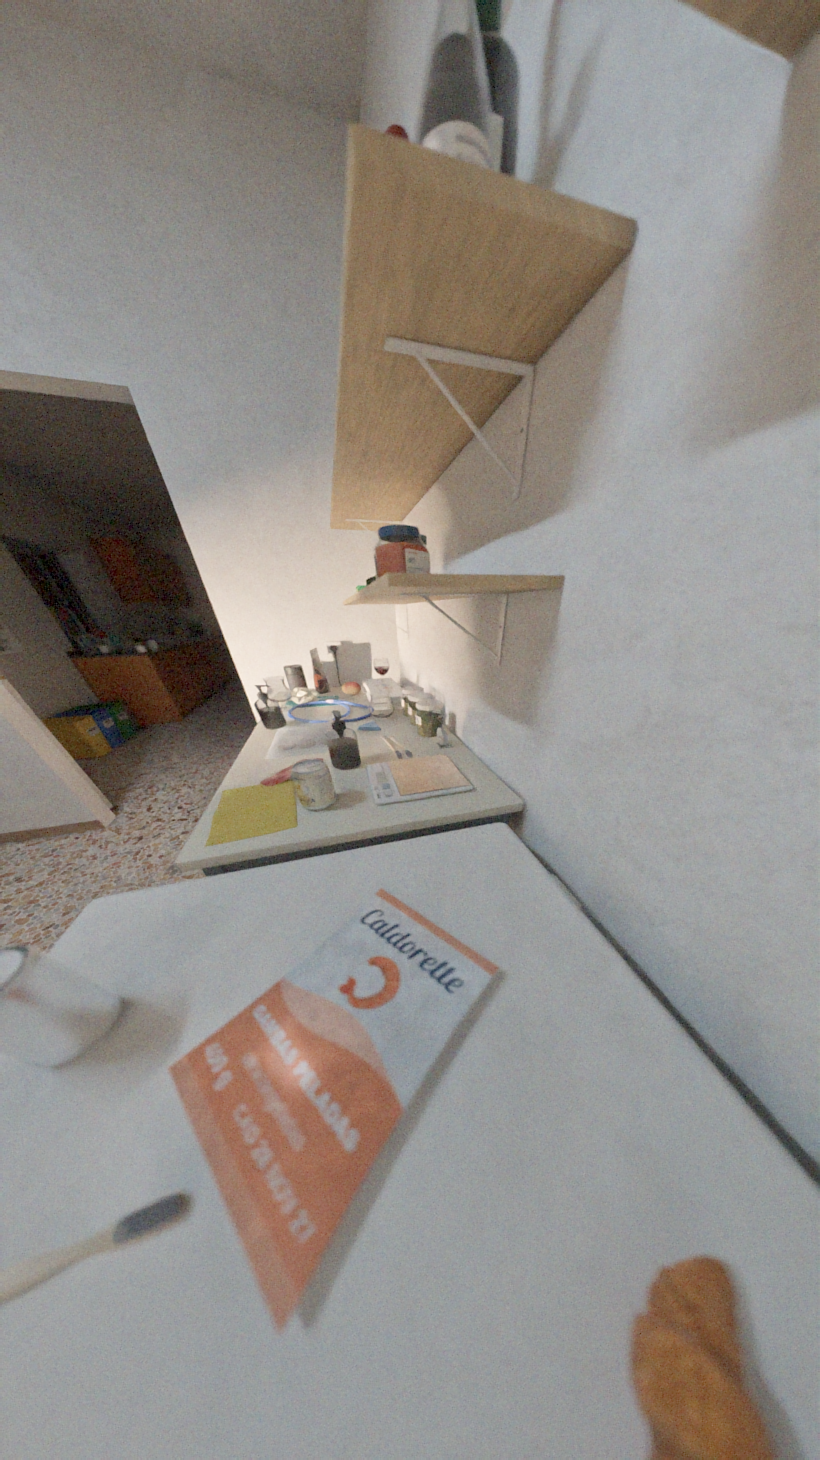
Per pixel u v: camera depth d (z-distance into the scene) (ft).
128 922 1.281
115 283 2.689
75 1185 0.691
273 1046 0.835
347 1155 0.677
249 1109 0.740
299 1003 0.923
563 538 1.316
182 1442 0.476
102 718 8.412
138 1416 0.491
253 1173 0.663
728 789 0.902
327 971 1.004
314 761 1.890
